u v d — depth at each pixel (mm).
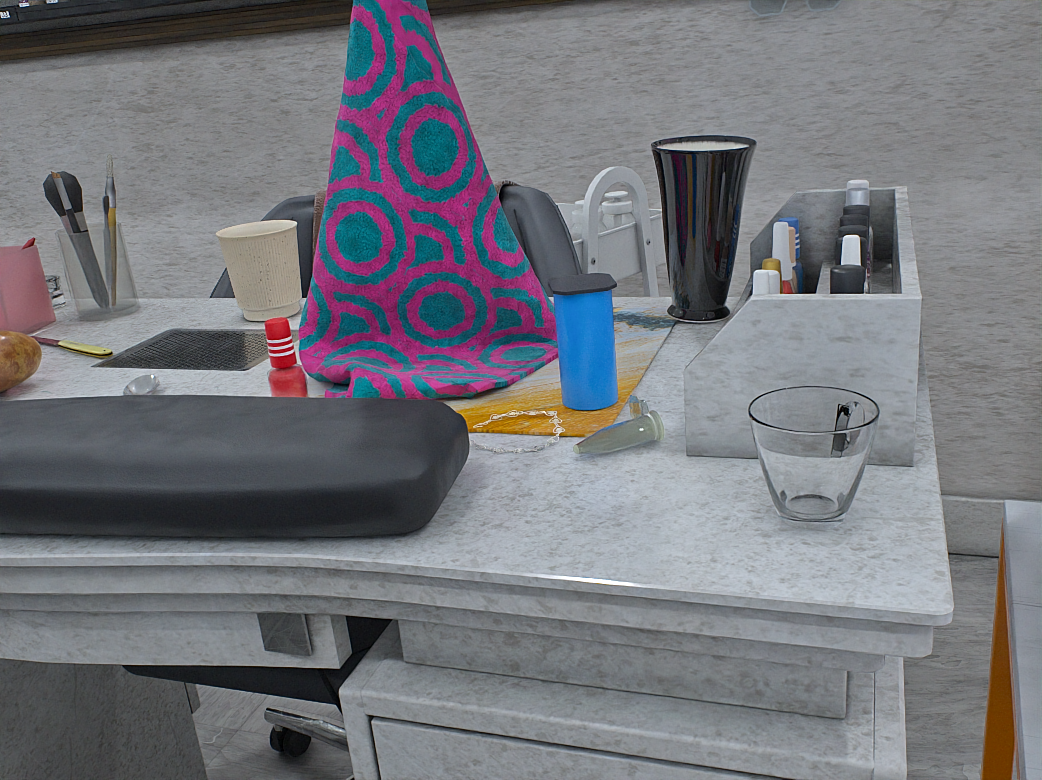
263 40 1989
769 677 535
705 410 597
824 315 554
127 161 2196
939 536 495
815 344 561
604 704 561
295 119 2029
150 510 550
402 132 726
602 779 556
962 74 1619
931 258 1734
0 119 2265
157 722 1276
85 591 579
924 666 1594
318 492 528
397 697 586
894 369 552
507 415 689
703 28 1719
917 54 1629
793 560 486
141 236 2256
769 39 1692
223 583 563
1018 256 1689
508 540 532
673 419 668
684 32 1731
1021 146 1628
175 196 2188
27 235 2361
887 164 1703
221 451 551
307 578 551
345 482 526
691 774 534
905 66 1641
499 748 572
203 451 554
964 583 1804
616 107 1814
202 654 615
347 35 1929
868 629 456
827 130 1714
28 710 1077
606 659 565
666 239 855
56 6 1986
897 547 489
